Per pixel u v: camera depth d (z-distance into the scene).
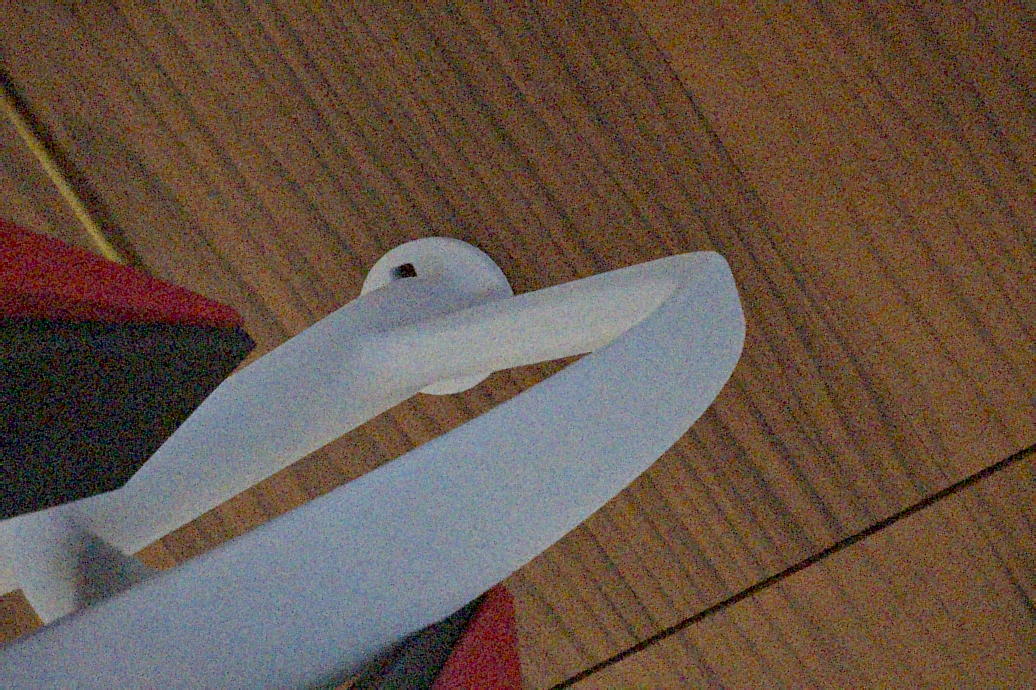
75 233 0.222
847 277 0.183
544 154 0.191
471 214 0.198
